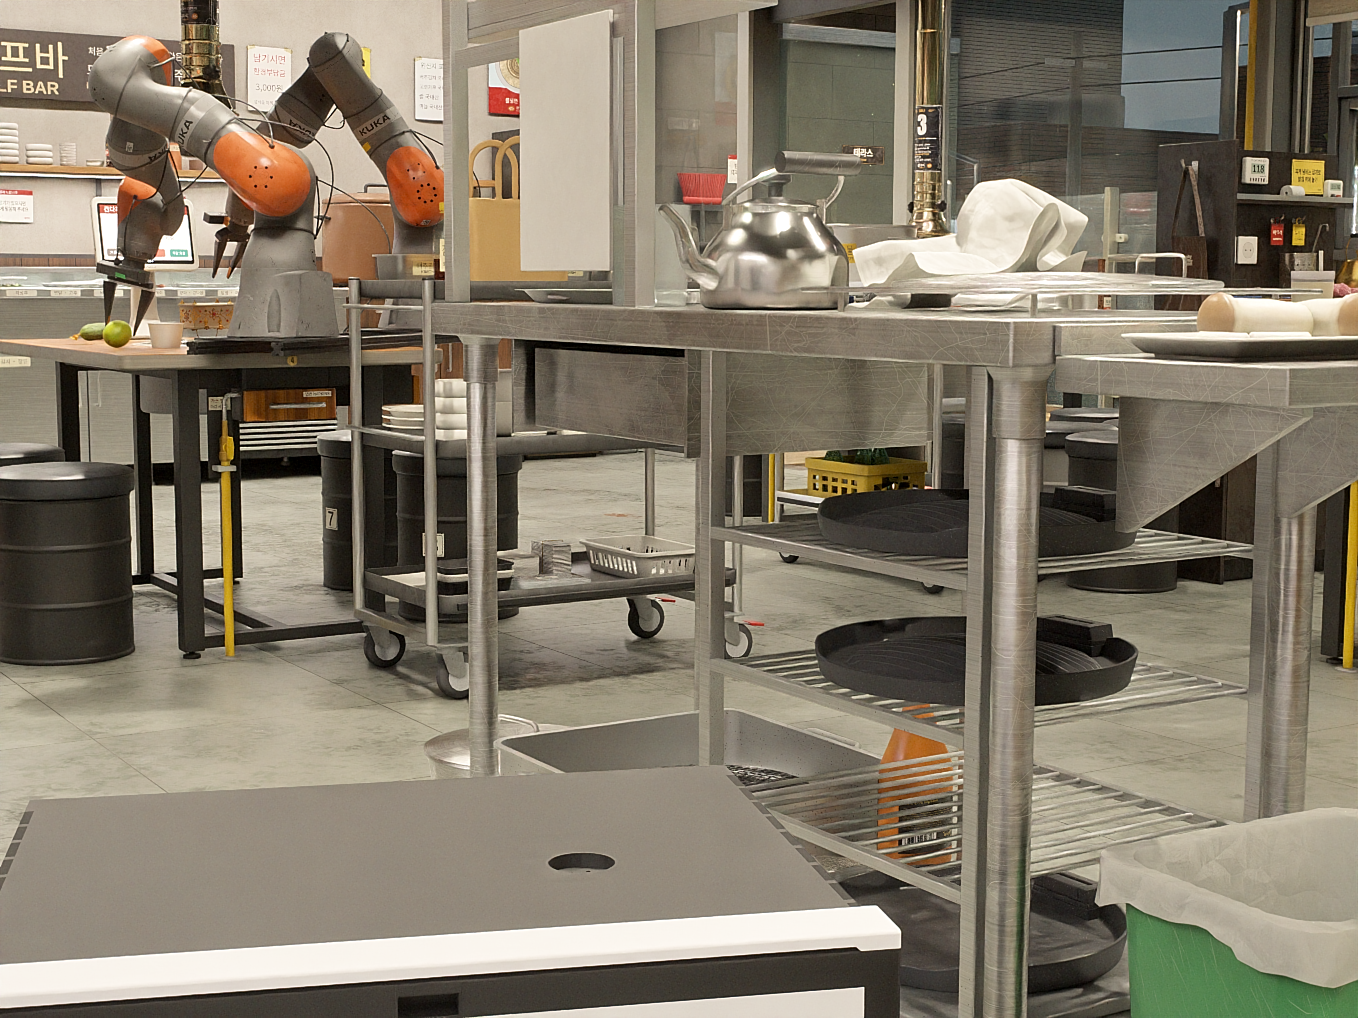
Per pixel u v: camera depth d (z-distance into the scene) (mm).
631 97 2054
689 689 4225
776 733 2588
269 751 3657
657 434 2215
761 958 915
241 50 9072
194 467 4493
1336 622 4509
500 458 5026
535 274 4147
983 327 1580
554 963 893
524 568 4494
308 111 5122
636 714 3980
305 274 4357
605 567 4566
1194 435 1551
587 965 897
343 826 1133
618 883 1028
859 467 5902
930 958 1909
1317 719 3956
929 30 6845
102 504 4479
